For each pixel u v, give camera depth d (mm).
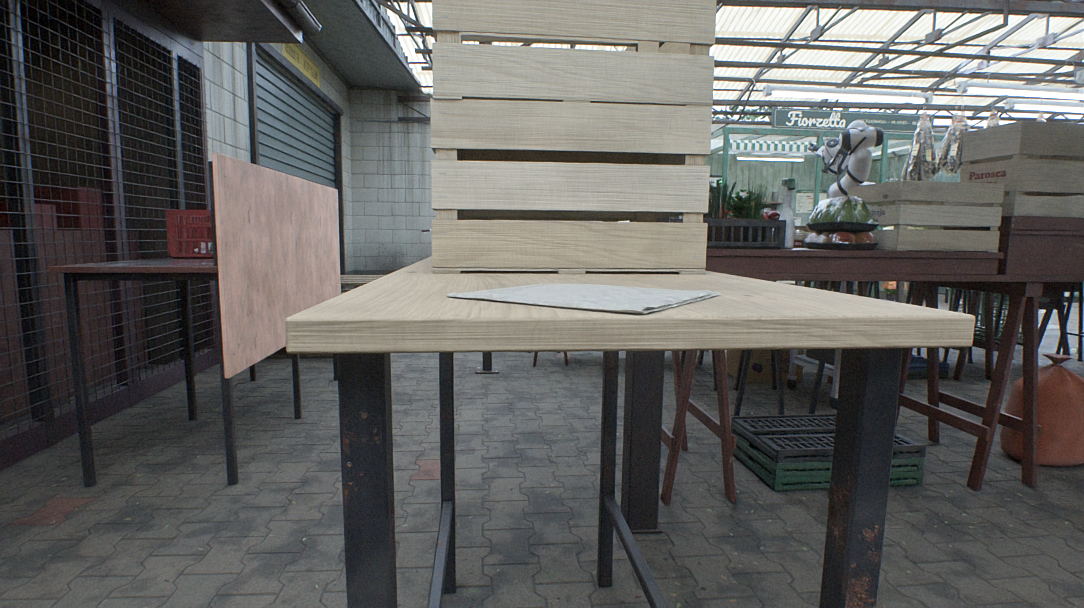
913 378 3826
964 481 2207
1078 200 2001
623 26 796
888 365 466
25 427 2360
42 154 3808
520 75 789
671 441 1986
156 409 3026
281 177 2582
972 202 2084
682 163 926
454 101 786
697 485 2176
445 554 1218
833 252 1917
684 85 816
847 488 485
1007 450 2429
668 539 1788
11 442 2255
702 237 840
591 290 535
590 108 803
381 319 383
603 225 825
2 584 1487
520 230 816
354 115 8214
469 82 782
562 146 806
